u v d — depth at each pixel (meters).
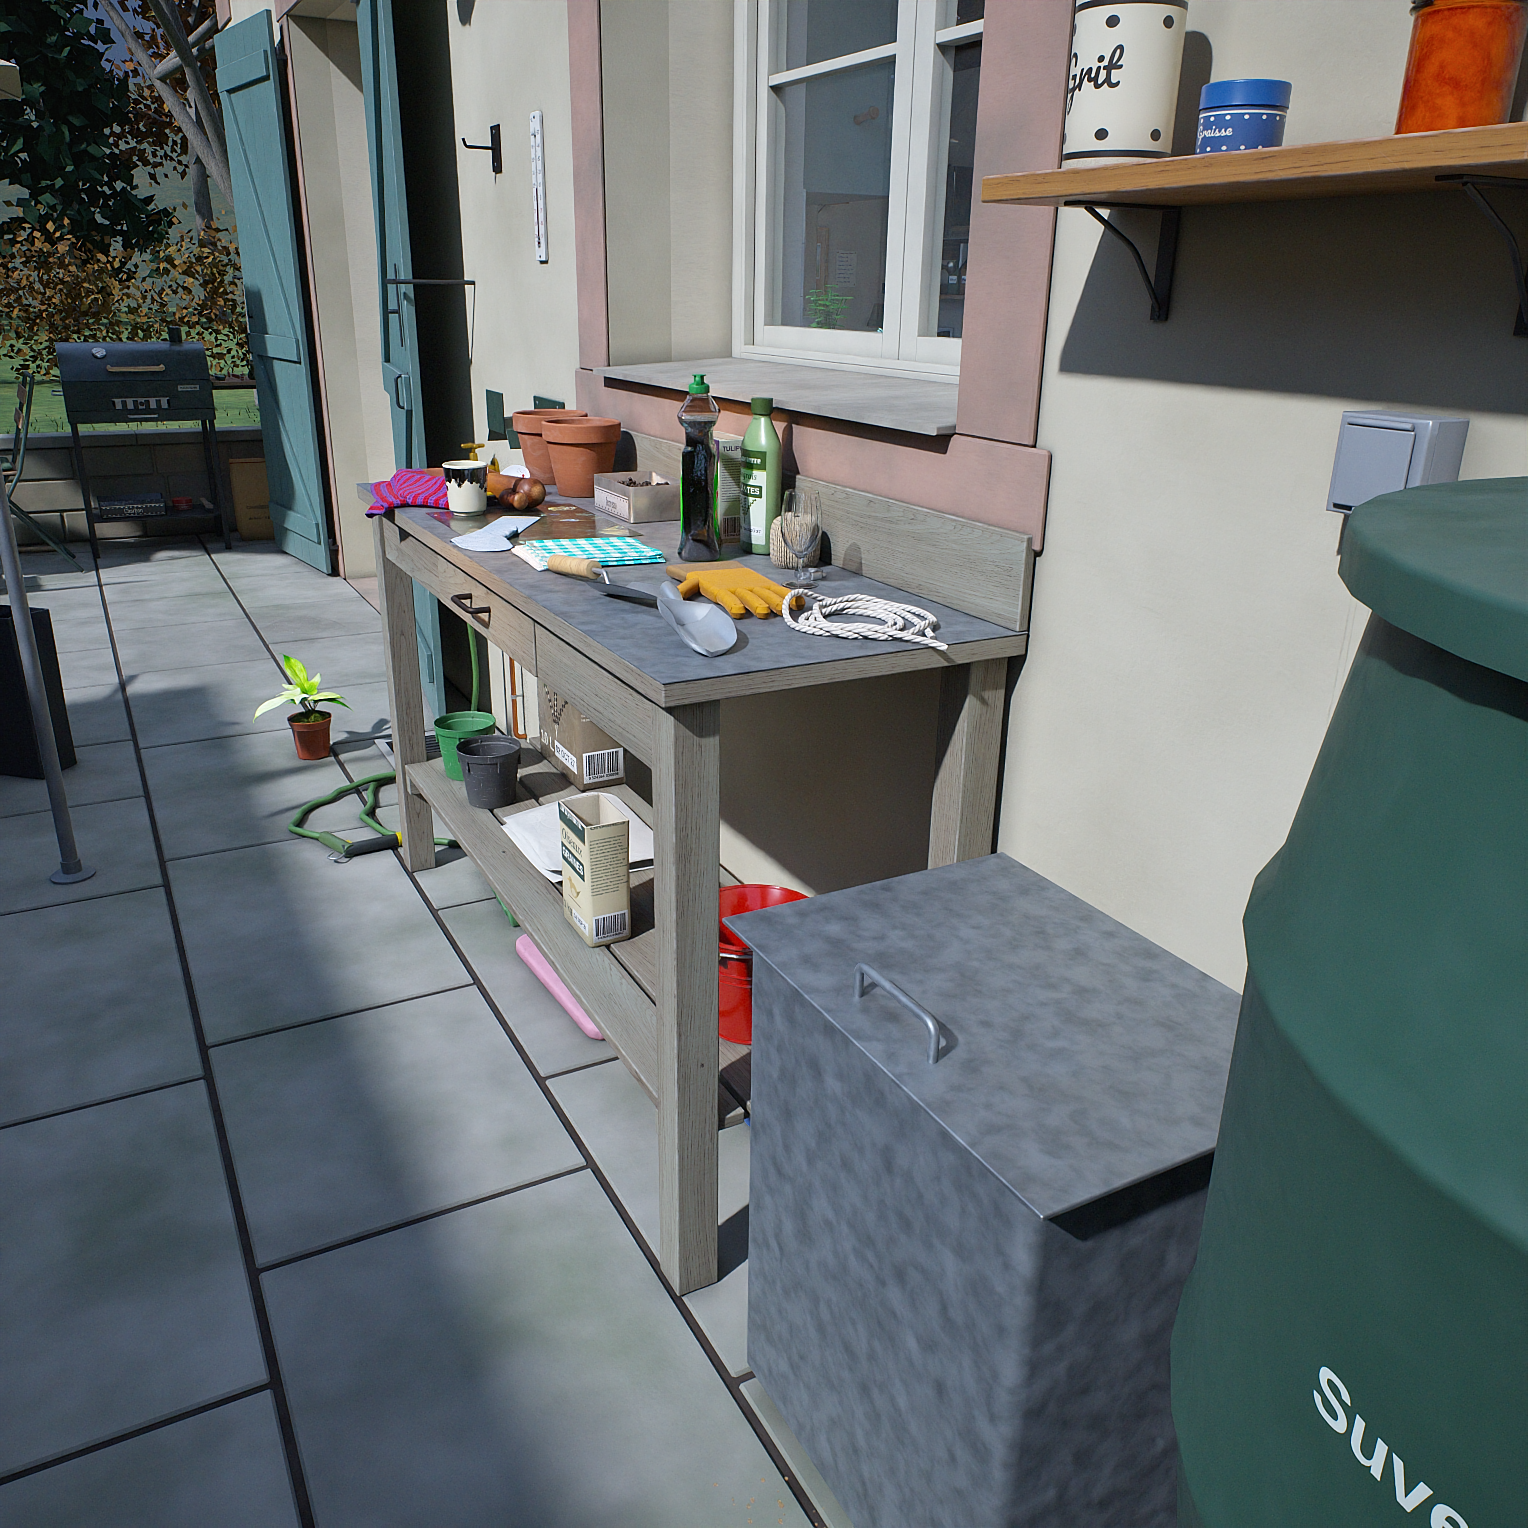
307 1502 1.387
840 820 2.053
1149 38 1.127
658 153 2.509
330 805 3.207
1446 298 1.036
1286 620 1.224
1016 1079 1.068
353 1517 1.365
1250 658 1.270
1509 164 0.809
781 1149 1.327
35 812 3.145
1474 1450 0.460
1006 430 1.525
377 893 2.750
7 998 2.330
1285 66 1.132
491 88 2.967
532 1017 2.298
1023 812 1.630
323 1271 1.702
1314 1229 0.532
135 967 2.442
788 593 1.609
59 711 3.366
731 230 2.631
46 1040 2.205
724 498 2.031
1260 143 1.052
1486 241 1.000
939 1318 1.092
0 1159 1.907
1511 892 0.440
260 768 3.441
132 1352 1.569
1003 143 1.451
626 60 2.423
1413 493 0.636
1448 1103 0.459
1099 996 1.196
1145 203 1.223
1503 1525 0.454
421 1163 1.913
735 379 2.252
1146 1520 1.189
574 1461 1.434
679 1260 1.646
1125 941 1.298
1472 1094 0.450
